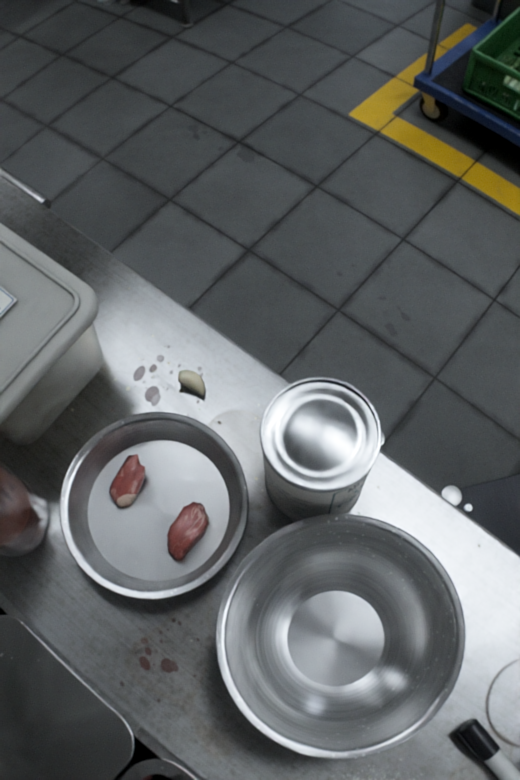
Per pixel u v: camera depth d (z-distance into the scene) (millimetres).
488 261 1671
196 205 1729
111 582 490
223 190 1748
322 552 499
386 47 2011
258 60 1971
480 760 464
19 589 512
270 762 466
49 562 521
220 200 1735
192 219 1710
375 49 2005
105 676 488
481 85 1631
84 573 519
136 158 1799
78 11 2126
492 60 1523
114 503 537
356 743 417
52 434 562
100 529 529
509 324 1601
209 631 504
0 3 2186
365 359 1559
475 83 1641
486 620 507
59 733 469
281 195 1742
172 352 592
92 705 479
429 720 413
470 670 492
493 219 1725
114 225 1705
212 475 547
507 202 1750
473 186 1769
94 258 631
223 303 1613
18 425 565
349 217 1715
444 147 1825
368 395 1526
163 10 2105
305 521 464
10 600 508
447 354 1567
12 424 566
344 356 1562
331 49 1999
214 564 497
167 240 1685
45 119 1878
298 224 1705
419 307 1614
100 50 2013
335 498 455
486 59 1533
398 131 1845
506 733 472
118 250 1674
